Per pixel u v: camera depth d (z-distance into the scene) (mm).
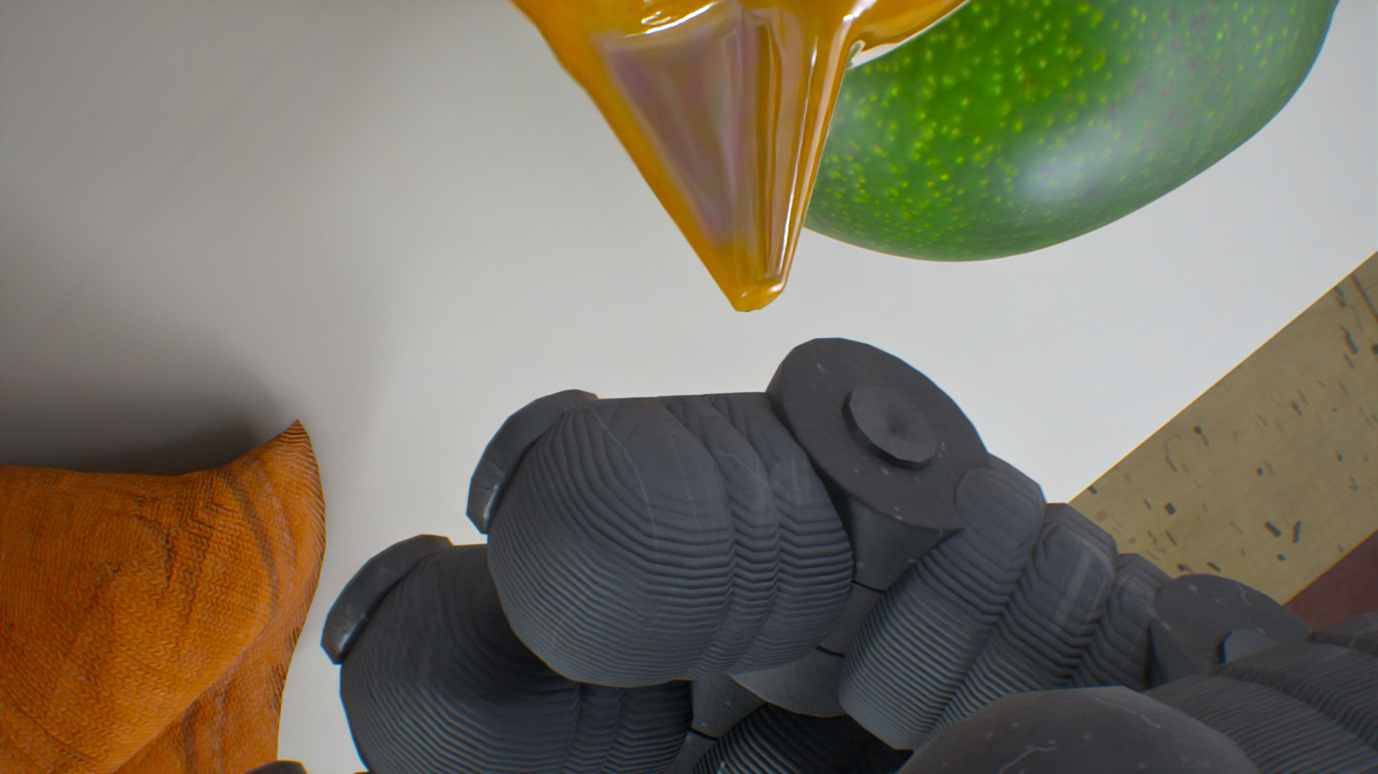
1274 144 447
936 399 169
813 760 173
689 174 240
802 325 438
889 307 442
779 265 235
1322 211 460
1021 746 121
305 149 391
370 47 384
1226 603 167
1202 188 448
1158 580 167
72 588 389
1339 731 128
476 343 420
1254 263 461
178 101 380
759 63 237
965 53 329
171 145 383
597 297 422
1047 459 473
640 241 419
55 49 369
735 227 236
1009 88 332
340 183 396
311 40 381
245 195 392
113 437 409
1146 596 164
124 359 401
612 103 248
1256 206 454
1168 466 1795
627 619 152
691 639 154
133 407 407
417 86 391
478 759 162
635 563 151
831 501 159
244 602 405
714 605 154
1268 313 469
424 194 402
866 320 442
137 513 392
